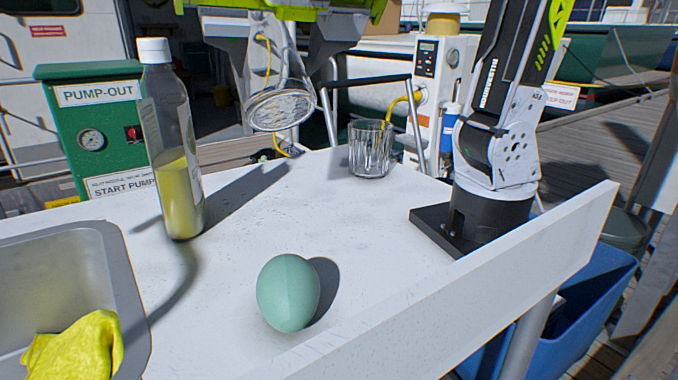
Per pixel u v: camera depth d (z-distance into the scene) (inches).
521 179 15.78
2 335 18.13
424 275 15.50
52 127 103.99
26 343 18.87
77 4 97.65
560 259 14.86
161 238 17.89
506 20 13.91
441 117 86.98
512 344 20.76
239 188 23.19
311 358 7.56
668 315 52.84
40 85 98.91
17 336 18.53
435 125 92.67
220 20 11.48
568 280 43.41
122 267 15.69
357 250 17.13
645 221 59.29
